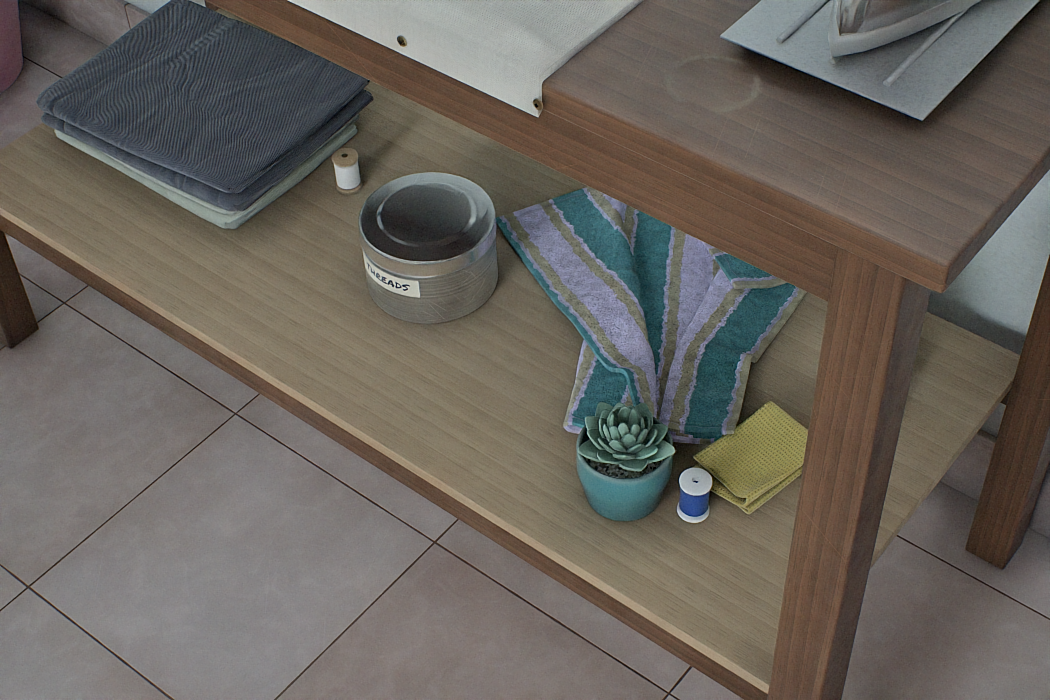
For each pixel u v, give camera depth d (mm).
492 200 1666
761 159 886
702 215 971
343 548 1685
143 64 1732
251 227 1649
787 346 1506
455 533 1694
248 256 1618
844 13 902
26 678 1586
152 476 1763
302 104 1672
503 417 1455
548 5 978
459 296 1523
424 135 1745
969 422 1433
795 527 1083
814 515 1060
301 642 1605
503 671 1574
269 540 1696
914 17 923
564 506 1382
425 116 1769
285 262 1610
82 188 1701
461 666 1579
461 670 1576
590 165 1012
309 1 1038
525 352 1512
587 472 1329
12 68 2259
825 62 920
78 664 1596
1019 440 1507
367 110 1780
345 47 1108
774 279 1551
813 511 1058
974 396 1455
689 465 1409
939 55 921
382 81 1103
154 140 1637
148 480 1759
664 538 1354
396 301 1529
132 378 1867
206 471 1765
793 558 1106
